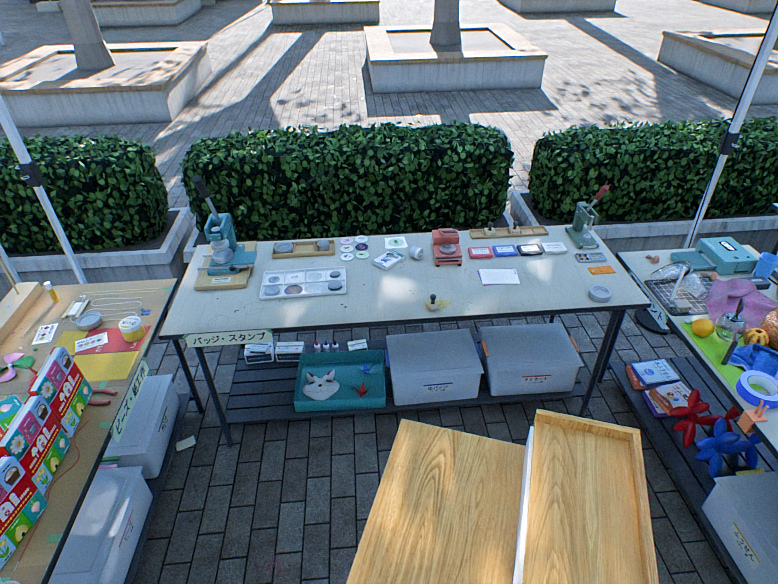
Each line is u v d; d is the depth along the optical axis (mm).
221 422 2115
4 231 2543
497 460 1292
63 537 1196
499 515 1175
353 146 2480
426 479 1251
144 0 10859
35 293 1923
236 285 1963
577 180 2677
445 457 1301
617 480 1108
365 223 2677
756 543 1583
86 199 2457
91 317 1811
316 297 1924
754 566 1597
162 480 1950
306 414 2200
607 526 1026
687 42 6924
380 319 1818
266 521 1939
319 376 2374
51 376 1343
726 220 2846
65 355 1411
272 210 2608
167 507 1989
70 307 1875
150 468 1918
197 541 1880
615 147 2630
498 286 1970
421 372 2160
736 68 6100
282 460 2154
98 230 2580
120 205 2529
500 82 6491
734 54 6242
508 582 1058
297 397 2265
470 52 6460
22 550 1169
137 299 1925
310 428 2288
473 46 6924
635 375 2328
